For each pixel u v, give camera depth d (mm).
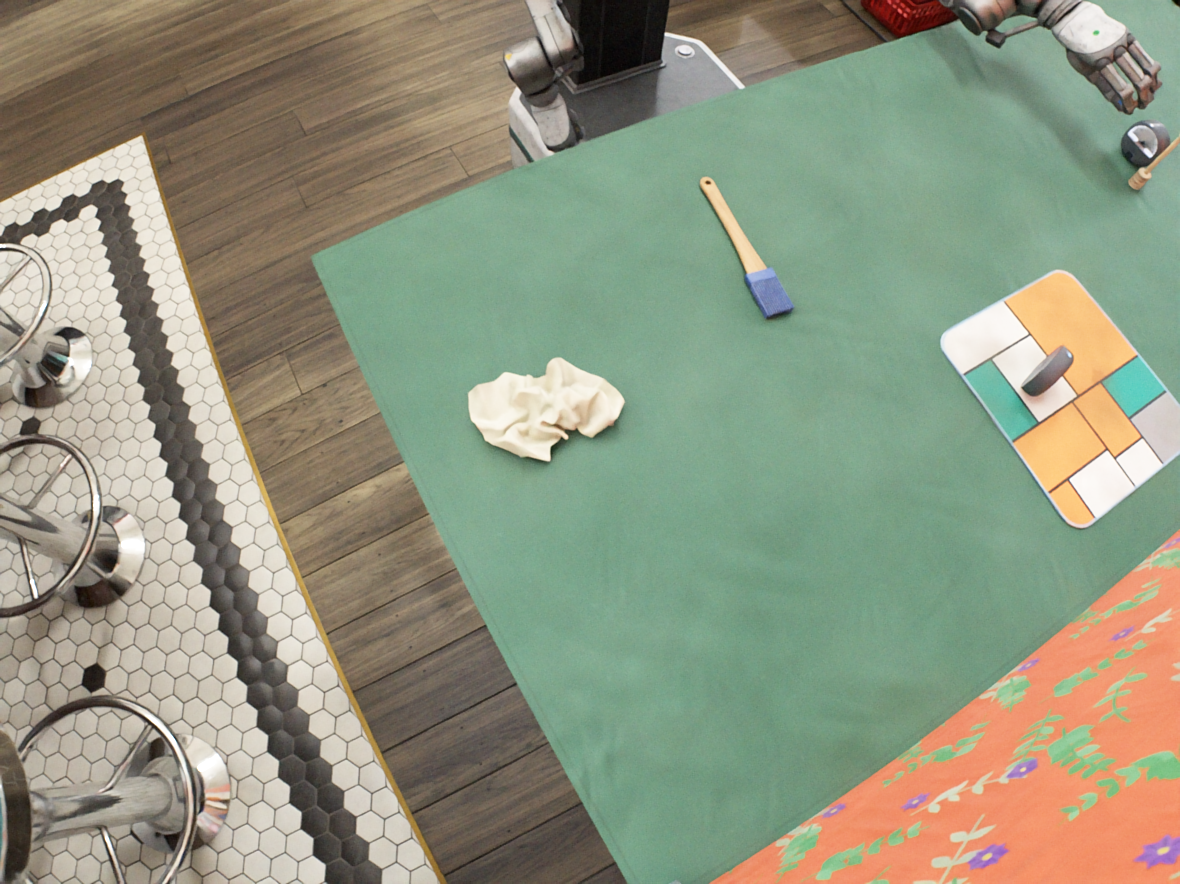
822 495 720
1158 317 819
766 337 789
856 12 2101
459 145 1835
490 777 1264
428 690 1323
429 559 1420
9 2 2136
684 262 824
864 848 468
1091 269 845
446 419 744
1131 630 536
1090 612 657
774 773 617
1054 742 439
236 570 1399
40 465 1474
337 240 1712
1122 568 692
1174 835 270
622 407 753
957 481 728
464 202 853
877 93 953
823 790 610
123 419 1522
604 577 686
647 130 906
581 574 686
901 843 440
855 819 534
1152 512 717
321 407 1541
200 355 1586
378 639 1357
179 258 1692
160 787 1116
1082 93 981
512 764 1274
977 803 427
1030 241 858
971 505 718
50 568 1385
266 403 1542
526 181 867
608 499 715
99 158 1831
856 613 674
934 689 645
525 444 730
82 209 1758
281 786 1243
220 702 1298
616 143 895
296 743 1275
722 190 869
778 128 915
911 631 667
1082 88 986
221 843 1197
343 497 1464
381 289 804
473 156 1820
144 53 2004
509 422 728
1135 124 893
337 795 1241
